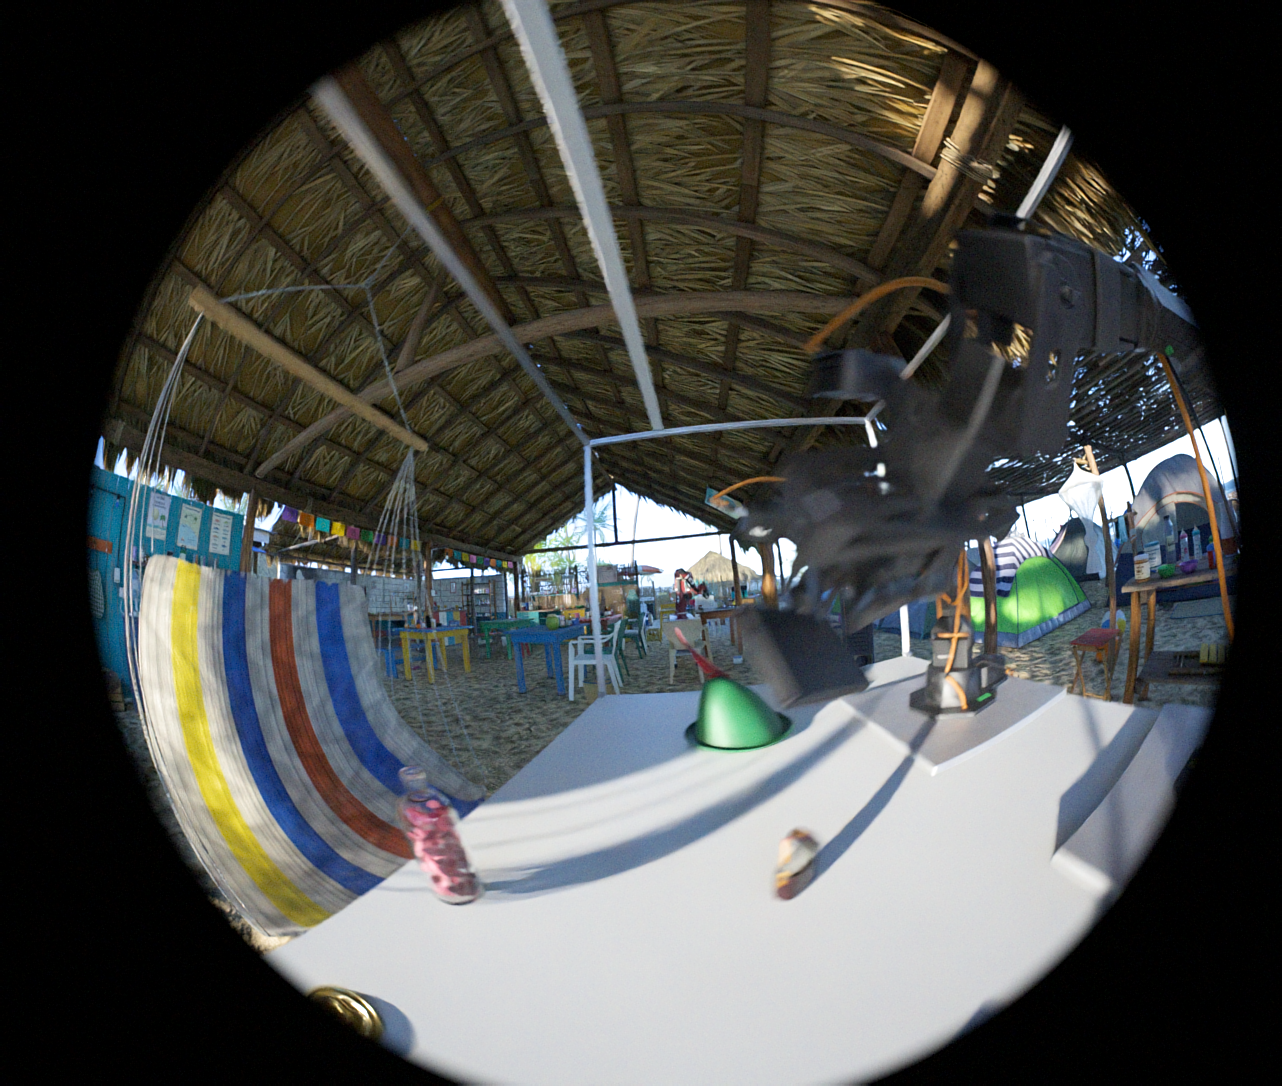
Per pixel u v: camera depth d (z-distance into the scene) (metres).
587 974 0.100
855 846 0.229
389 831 0.397
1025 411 0.058
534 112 0.649
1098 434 1.976
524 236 1.807
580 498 8.902
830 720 0.617
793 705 0.190
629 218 1.445
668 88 0.501
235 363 0.838
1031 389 0.052
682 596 4.876
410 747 0.679
